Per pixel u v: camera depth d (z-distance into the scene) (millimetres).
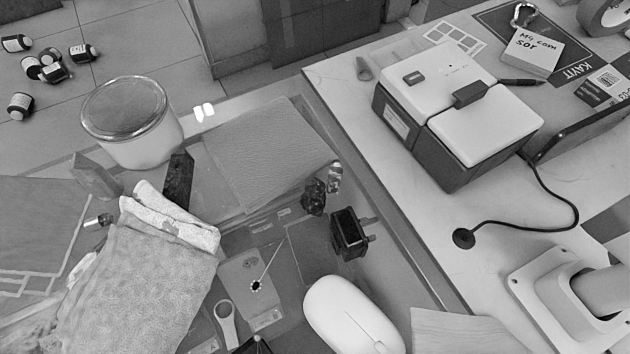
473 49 570
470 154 373
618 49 572
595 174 452
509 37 585
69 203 431
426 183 447
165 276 357
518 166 459
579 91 512
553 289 341
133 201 381
